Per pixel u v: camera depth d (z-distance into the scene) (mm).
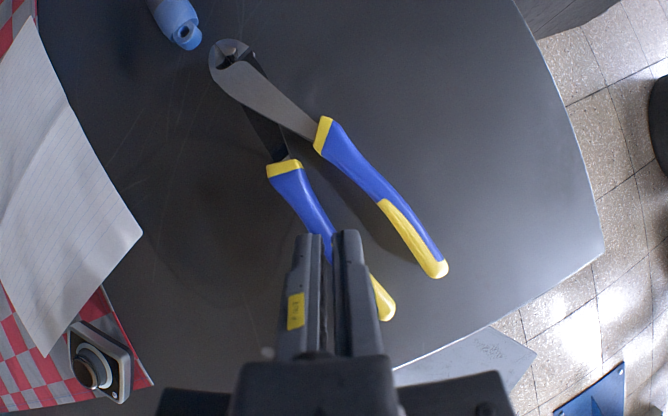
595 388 983
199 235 190
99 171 191
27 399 224
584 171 167
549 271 174
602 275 962
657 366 958
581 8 606
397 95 174
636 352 967
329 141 157
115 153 190
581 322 984
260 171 183
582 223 170
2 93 195
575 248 172
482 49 167
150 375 203
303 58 176
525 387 1022
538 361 1010
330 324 188
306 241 111
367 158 178
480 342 339
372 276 173
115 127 189
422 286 182
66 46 188
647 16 835
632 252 941
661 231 918
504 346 337
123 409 210
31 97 192
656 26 833
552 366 1007
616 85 895
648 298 945
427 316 183
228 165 185
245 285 190
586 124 925
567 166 168
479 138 172
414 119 174
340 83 176
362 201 180
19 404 228
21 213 201
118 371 183
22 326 213
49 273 202
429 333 183
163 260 193
